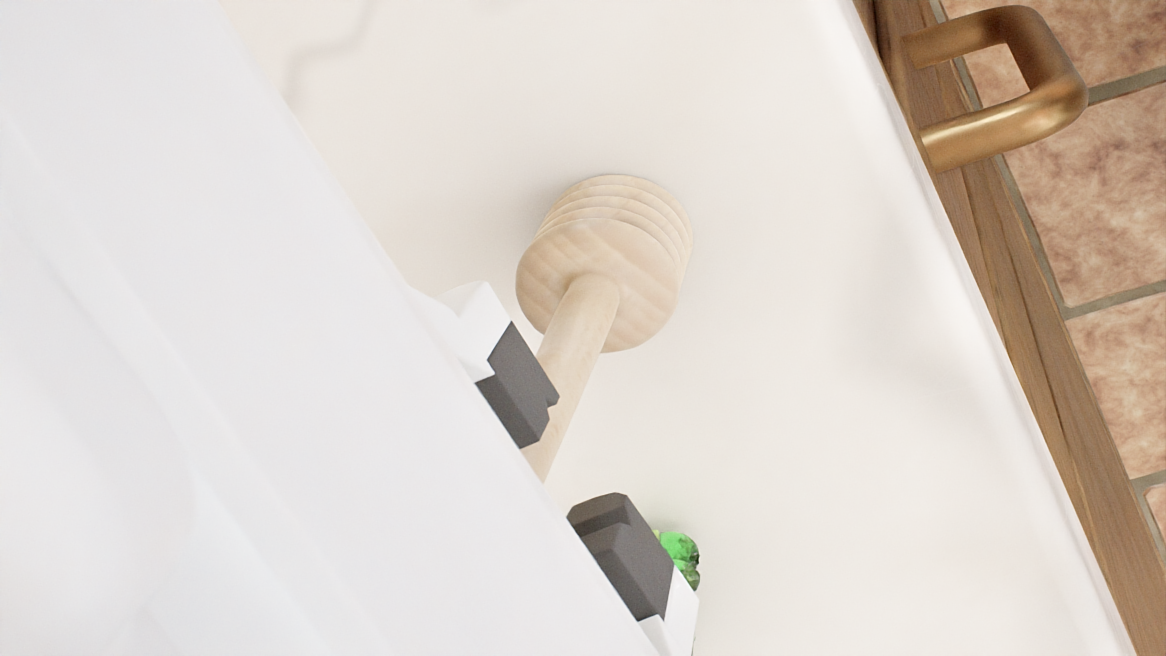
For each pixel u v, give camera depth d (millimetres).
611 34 238
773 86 240
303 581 88
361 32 240
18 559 50
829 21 237
